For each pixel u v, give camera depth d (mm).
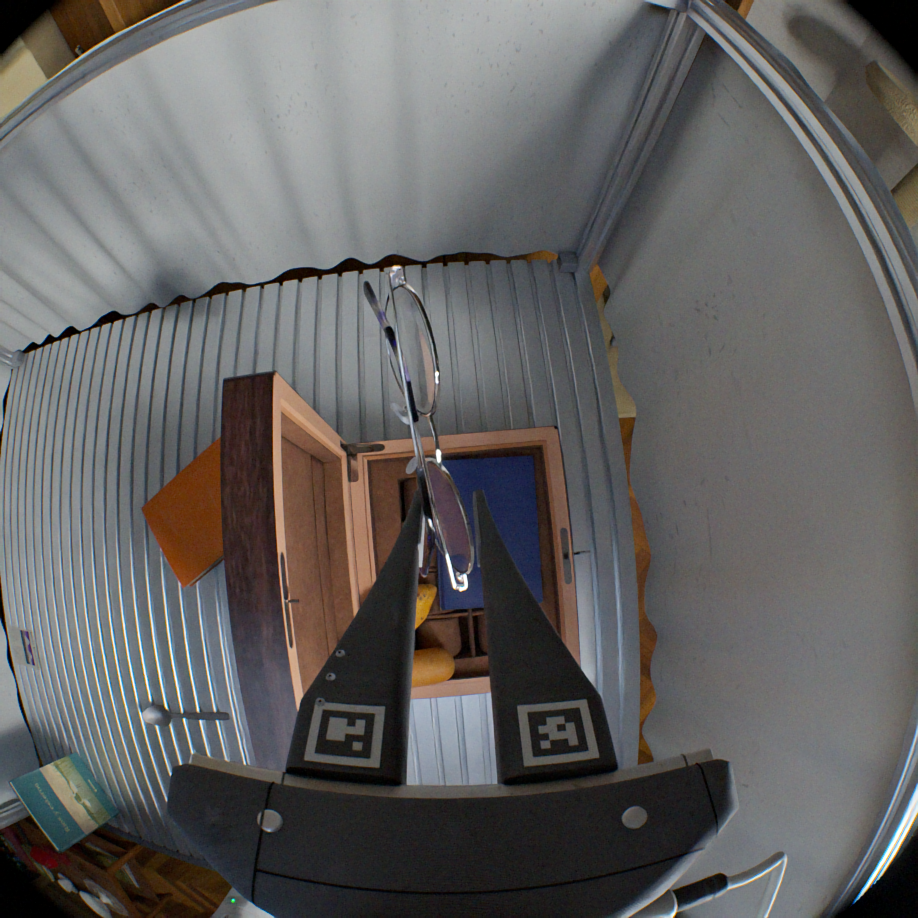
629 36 295
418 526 179
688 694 492
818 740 227
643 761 1297
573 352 709
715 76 277
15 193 311
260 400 322
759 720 324
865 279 194
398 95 401
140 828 527
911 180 345
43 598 618
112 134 322
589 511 676
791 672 298
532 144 484
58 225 424
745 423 378
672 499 557
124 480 665
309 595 446
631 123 410
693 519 510
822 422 271
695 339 480
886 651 180
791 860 188
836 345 241
